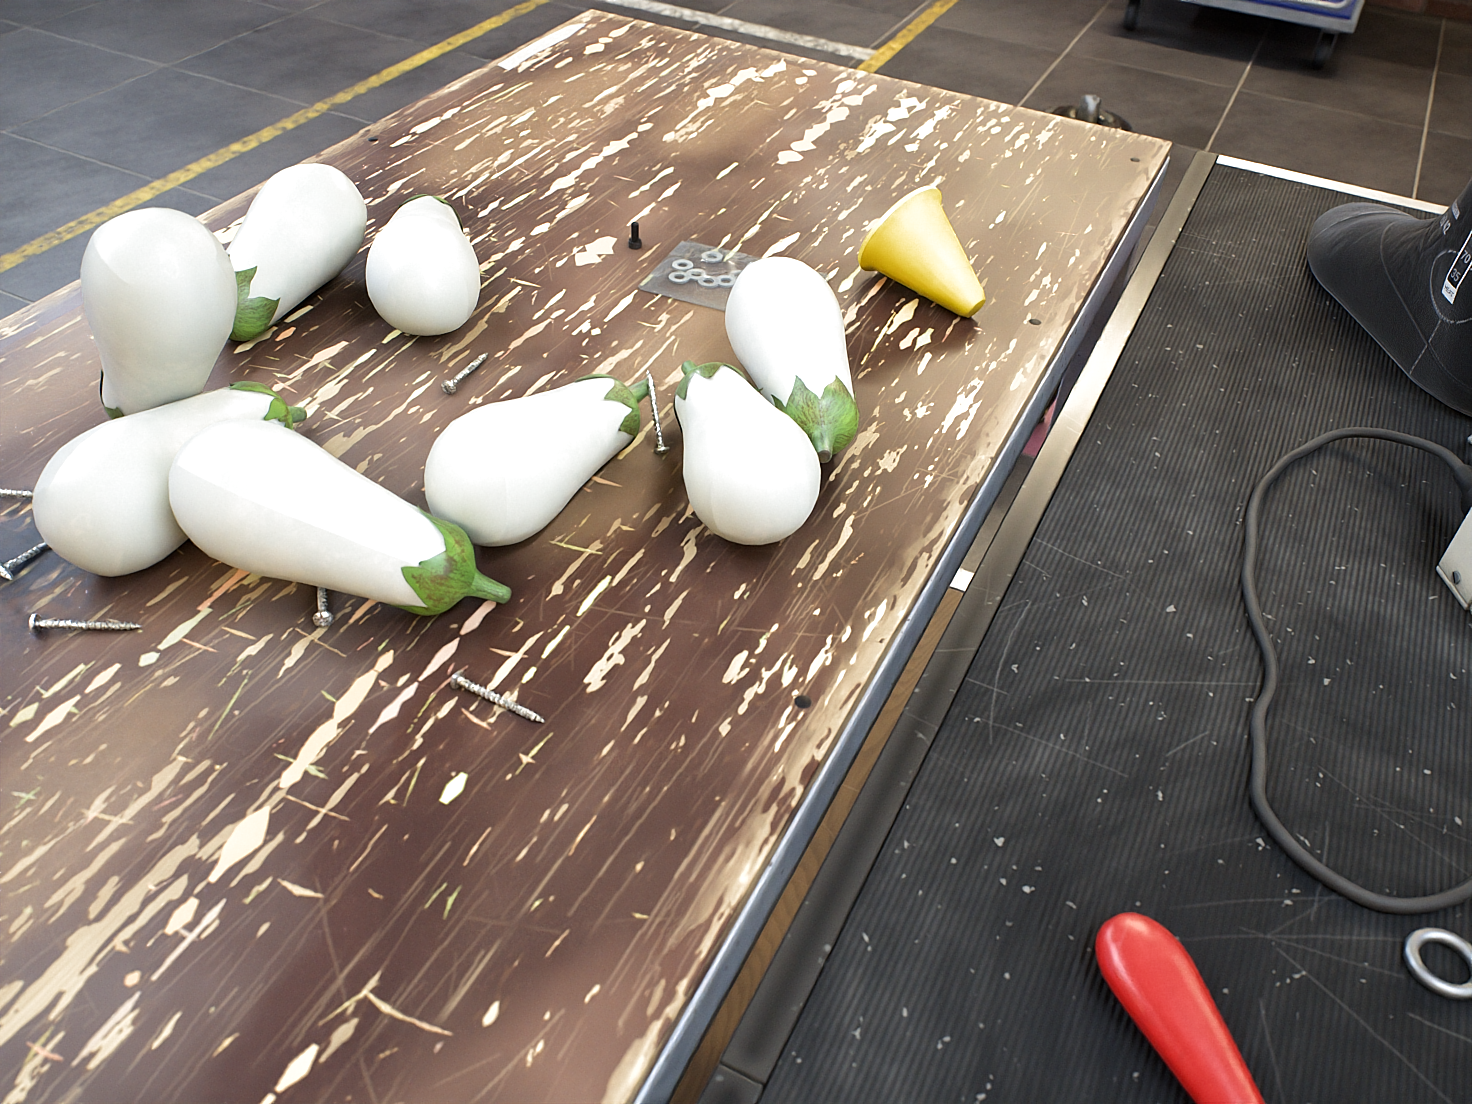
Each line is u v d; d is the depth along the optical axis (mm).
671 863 546
